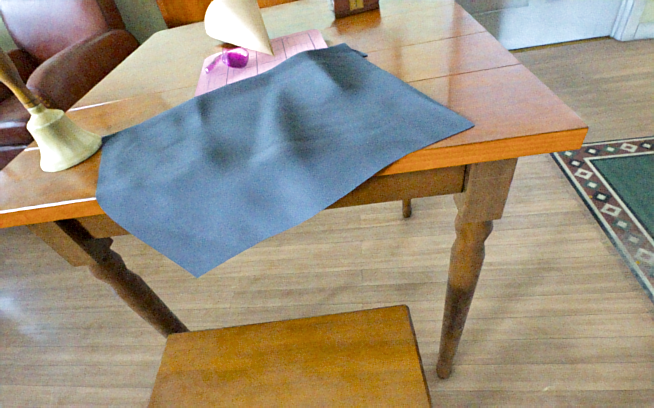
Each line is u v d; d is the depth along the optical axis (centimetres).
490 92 36.3
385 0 68.6
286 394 45.4
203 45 70.3
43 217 38.6
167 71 62.5
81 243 47.9
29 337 119.5
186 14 192.3
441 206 126.3
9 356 115.2
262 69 53.1
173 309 116.3
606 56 180.2
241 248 40.1
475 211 41.6
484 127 32.1
